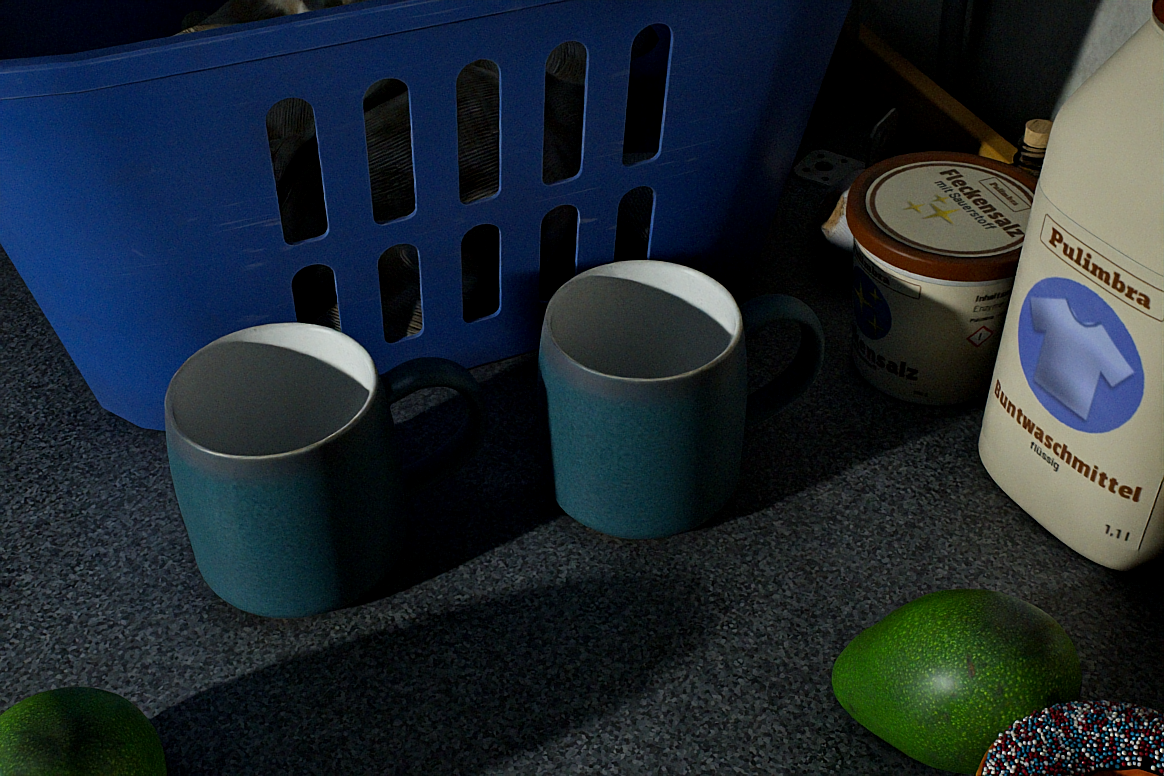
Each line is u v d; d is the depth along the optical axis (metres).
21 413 0.688
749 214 0.711
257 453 0.622
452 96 0.578
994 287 0.628
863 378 0.700
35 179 0.541
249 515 0.536
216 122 0.542
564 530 0.622
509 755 0.532
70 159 0.533
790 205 0.822
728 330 0.605
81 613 0.589
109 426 0.680
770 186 0.707
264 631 0.580
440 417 0.682
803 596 0.591
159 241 0.572
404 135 0.634
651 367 0.654
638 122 0.822
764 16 0.614
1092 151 0.520
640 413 0.561
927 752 0.489
